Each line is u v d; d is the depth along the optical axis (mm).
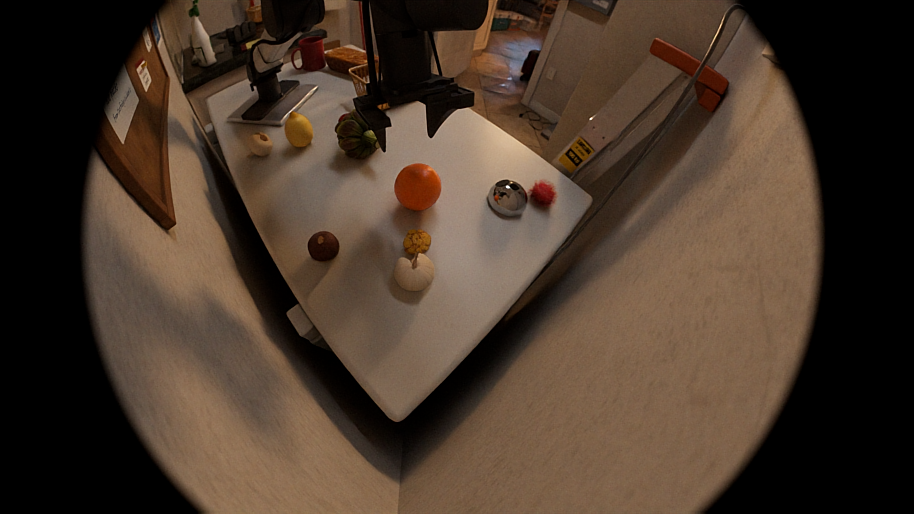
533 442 156
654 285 186
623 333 178
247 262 440
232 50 644
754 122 142
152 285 114
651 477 60
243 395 150
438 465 244
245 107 520
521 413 215
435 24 181
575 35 1670
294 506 94
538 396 218
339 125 424
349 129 417
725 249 119
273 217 389
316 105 572
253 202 397
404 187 382
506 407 257
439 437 344
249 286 361
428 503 171
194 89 557
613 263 339
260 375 201
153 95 214
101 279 60
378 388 290
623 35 601
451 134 576
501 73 2823
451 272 393
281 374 251
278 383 226
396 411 279
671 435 69
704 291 118
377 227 413
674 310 136
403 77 237
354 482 184
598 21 1465
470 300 373
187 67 573
